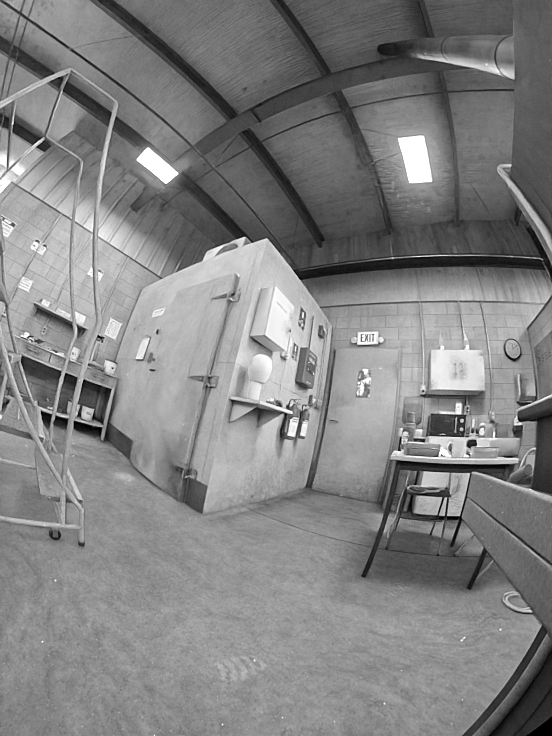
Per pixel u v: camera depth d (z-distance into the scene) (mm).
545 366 985
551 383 872
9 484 635
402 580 674
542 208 115
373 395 2839
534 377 1497
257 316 1944
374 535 1346
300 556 1047
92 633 201
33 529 484
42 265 2163
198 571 750
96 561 542
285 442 2434
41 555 383
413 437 1185
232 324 1947
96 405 2940
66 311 2587
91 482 1277
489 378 1976
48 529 552
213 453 1602
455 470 771
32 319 2143
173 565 742
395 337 2987
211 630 387
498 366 1921
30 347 1776
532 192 122
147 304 3220
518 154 107
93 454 1888
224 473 1670
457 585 468
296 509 1962
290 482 2578
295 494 2516
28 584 224
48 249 2192
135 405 2461
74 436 2152
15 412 623
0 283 486
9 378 472
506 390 1766
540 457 63
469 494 121
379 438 2597
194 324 2174
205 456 1634
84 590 355
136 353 2869
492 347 2034
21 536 395
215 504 1575
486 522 73
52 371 2432
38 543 431
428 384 2512
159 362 2322
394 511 1929
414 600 482
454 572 588
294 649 323
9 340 1857
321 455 2953
